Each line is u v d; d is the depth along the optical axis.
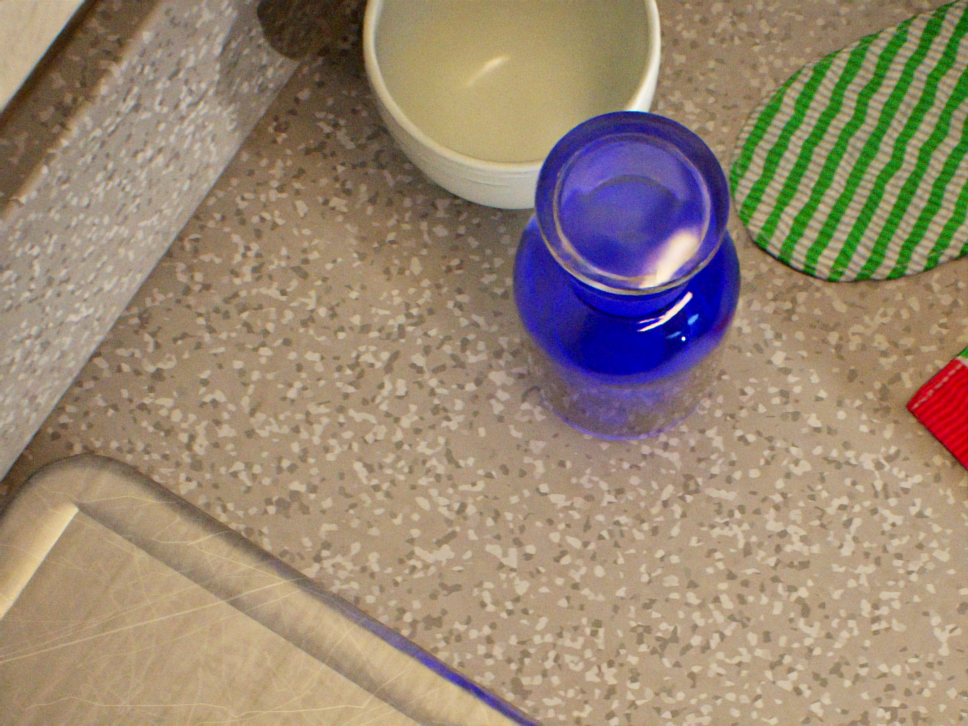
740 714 0.638
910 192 0.669
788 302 0.664
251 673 0.634
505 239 0.666
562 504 0.650
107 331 0.654
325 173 0.669
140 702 0.632
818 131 0.673
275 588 0.638
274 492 0.648
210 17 0.598
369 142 0.672
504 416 0.655
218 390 0.654
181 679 0.634
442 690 0.633
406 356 0.658
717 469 0.653
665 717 0.637
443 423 0.654
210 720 0.631
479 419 0.654
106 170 0.592
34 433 0.647
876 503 0.652
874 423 0.657
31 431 0.644
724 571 0.647
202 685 0.633
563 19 0.660
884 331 0.663
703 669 0.641
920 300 0.666
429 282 0.663
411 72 0.652
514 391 0.656
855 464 0.655
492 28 0.664
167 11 0.573
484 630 0.641
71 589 0.638
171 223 0.652
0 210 0.558
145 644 0.635
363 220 0.666
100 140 0.579
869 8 0.685
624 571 0.646
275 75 0.661
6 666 0.633
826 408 0.658
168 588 0.639
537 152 0.663
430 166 0.617
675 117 0.676
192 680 0.634
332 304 0.661
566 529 0.648
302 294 0.661
